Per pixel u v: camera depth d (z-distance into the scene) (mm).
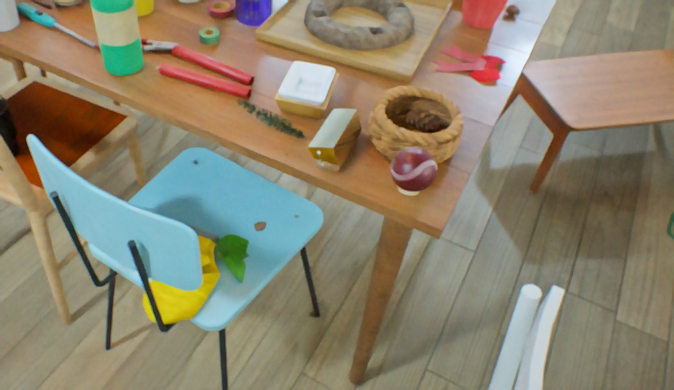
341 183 962
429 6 1397
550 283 1731
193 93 1130
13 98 1574
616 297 1701
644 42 2756
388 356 1545
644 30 2838
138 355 1527
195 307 1100
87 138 1463
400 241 1053
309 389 1473
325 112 1098
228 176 1380
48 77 2420
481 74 1194
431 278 1732
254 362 1522
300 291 1686
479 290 1706
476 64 1214
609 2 3040
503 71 1215
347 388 1478
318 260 1769
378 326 1275
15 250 1765
